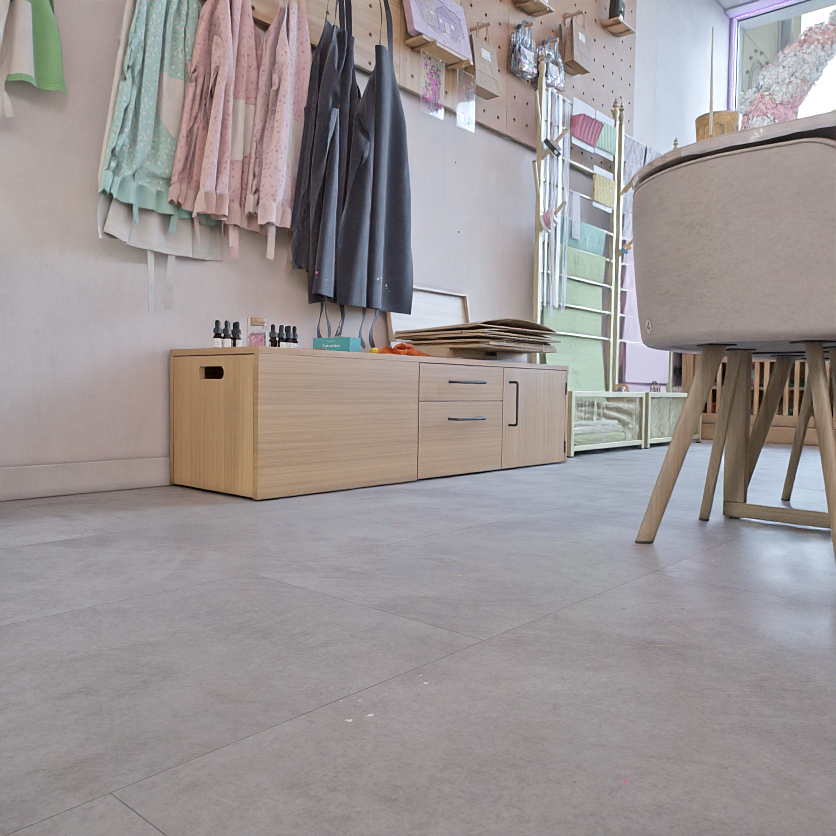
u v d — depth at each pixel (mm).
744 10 5432
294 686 757
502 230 3490
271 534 1529
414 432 2408
